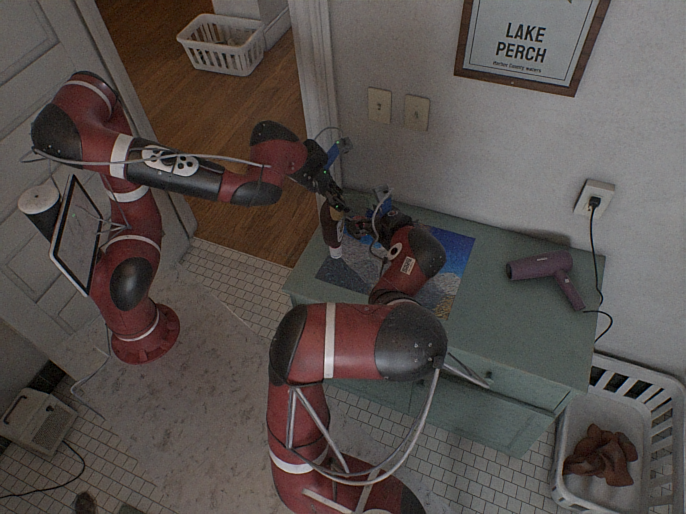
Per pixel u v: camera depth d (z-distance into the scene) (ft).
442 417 6.249
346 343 2.049
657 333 5.886
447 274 5.220
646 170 4.326
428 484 6.450
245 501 3.934
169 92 12.302
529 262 4.996
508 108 4.405
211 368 4.659
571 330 4.749
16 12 5.037
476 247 5.428
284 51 13.178
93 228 3.919
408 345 2.036
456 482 6.446
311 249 5.542
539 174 4.815
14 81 5.190
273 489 3.977
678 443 5.850
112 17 14.913
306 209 9.590
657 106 3.870
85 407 7.364
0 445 6.928
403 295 2.742
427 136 5.012
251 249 9.052
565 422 5.976
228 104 11.852
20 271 5.877
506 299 5.001
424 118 4.831
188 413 4.403
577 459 6.335
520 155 4.735
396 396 6.292
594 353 6.499
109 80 6.541
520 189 5.053
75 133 3.011
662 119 3.932
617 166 4.410
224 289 8.538
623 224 4.868
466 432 6.282
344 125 5.354
